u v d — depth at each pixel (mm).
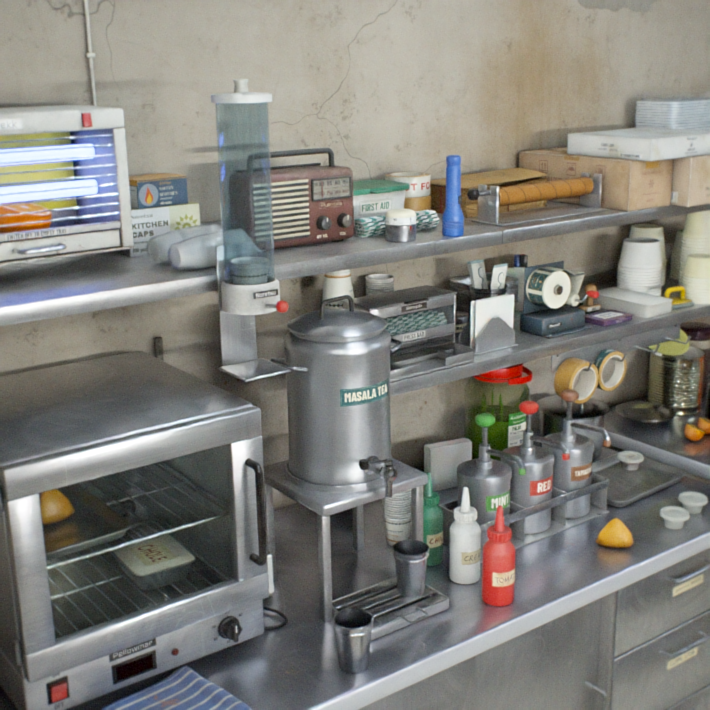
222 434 1731
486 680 2074
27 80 1931
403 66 2431
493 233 2206
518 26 2615
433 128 2524
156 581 1864
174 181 2026
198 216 2060
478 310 2298
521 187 2335
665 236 3144
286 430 2459
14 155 1821
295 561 2228
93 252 1851
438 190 2544
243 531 1800
